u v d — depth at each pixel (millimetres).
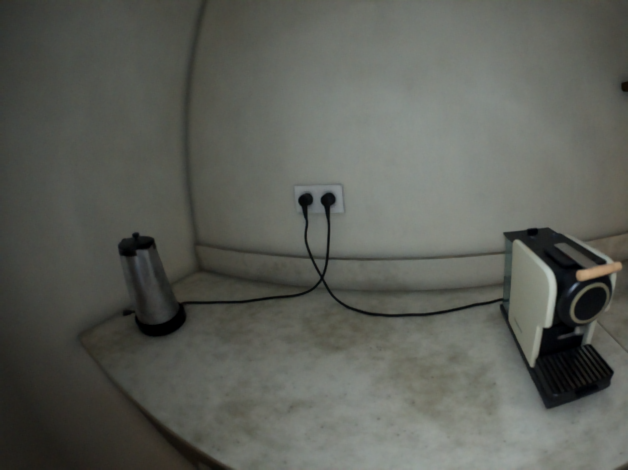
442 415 265
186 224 654
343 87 681
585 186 697
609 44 682
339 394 300
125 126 390
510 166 693
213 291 555
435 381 343
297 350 398
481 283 681
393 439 216
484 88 685
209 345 329
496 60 682
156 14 429
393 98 684
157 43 475
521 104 687
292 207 691
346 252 697
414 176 691
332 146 687
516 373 341
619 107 690
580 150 693
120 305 260
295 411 240
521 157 692
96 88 250
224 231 692
